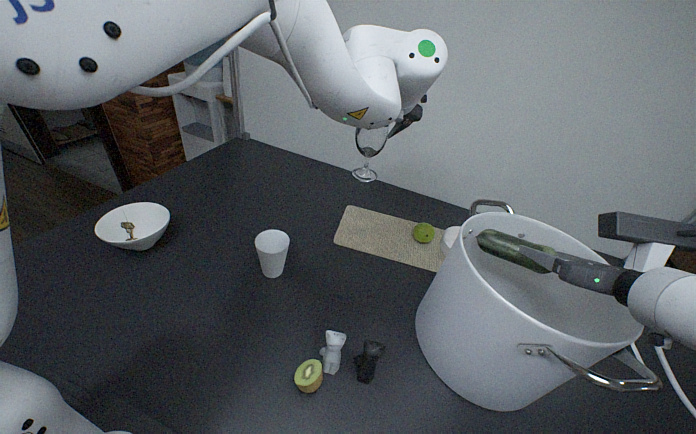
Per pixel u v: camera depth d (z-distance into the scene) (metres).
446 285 0.522
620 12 0.676
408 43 0.381
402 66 0.390
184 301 0.618
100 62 0.123
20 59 0.106
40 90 0.115
